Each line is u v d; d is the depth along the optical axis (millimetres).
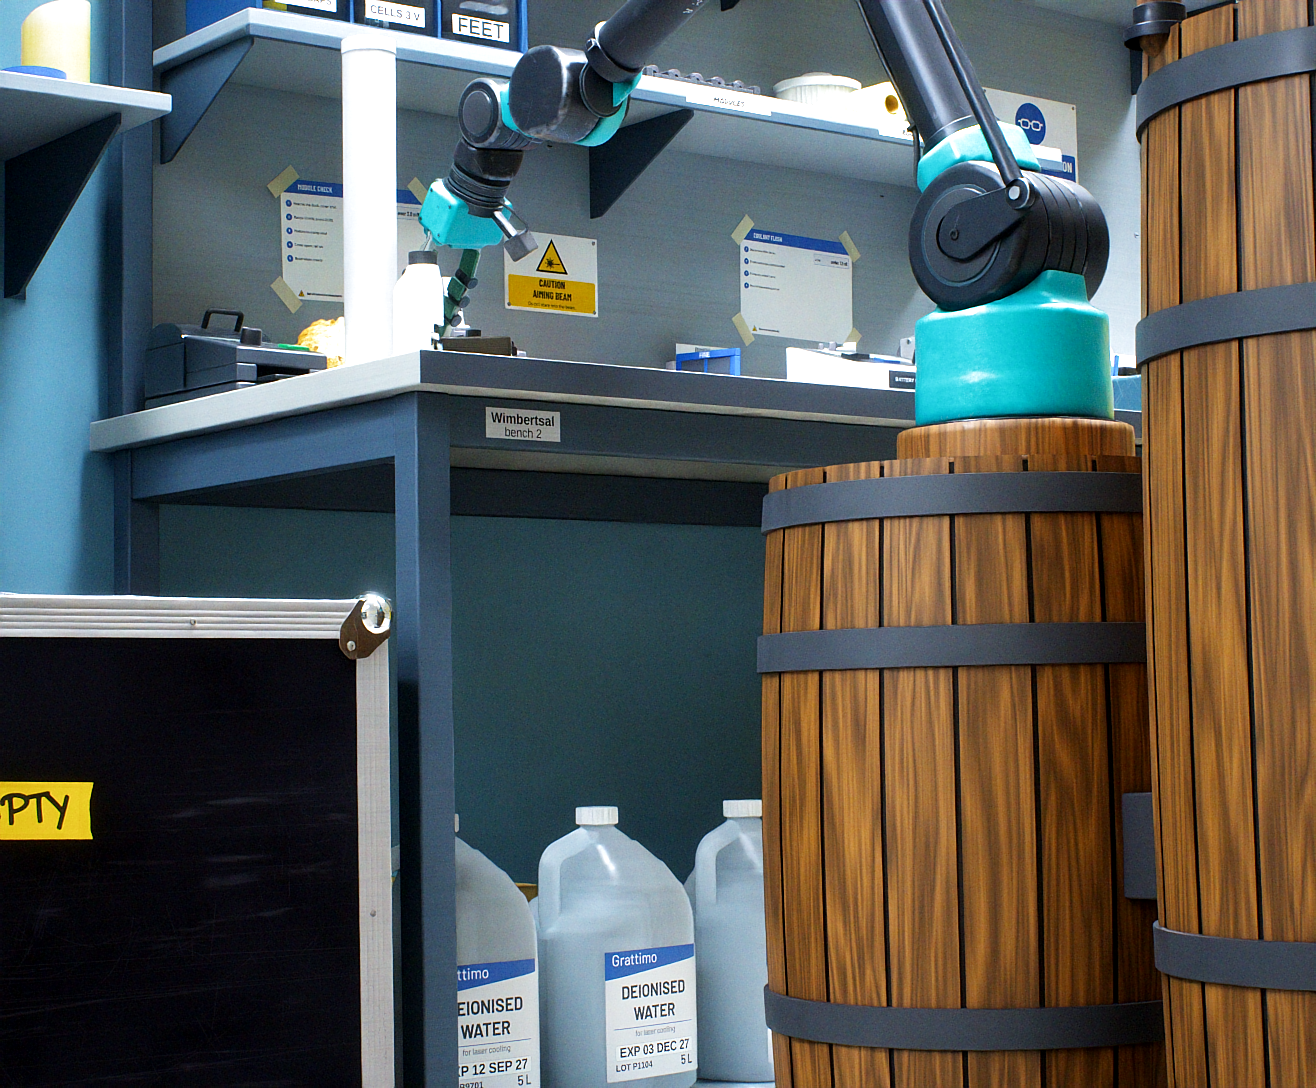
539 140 2677
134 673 2226
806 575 2050
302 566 3173
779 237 3653
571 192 3428
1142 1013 1957
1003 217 2110
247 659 2297
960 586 1969
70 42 2812
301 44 2895
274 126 3148
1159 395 1800
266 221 3132
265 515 3145
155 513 2969
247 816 2286
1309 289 1682
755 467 3345
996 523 1972
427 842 2460
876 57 3800
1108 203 4100
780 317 3643
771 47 3670
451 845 2476
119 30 3009
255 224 3122
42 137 2848
